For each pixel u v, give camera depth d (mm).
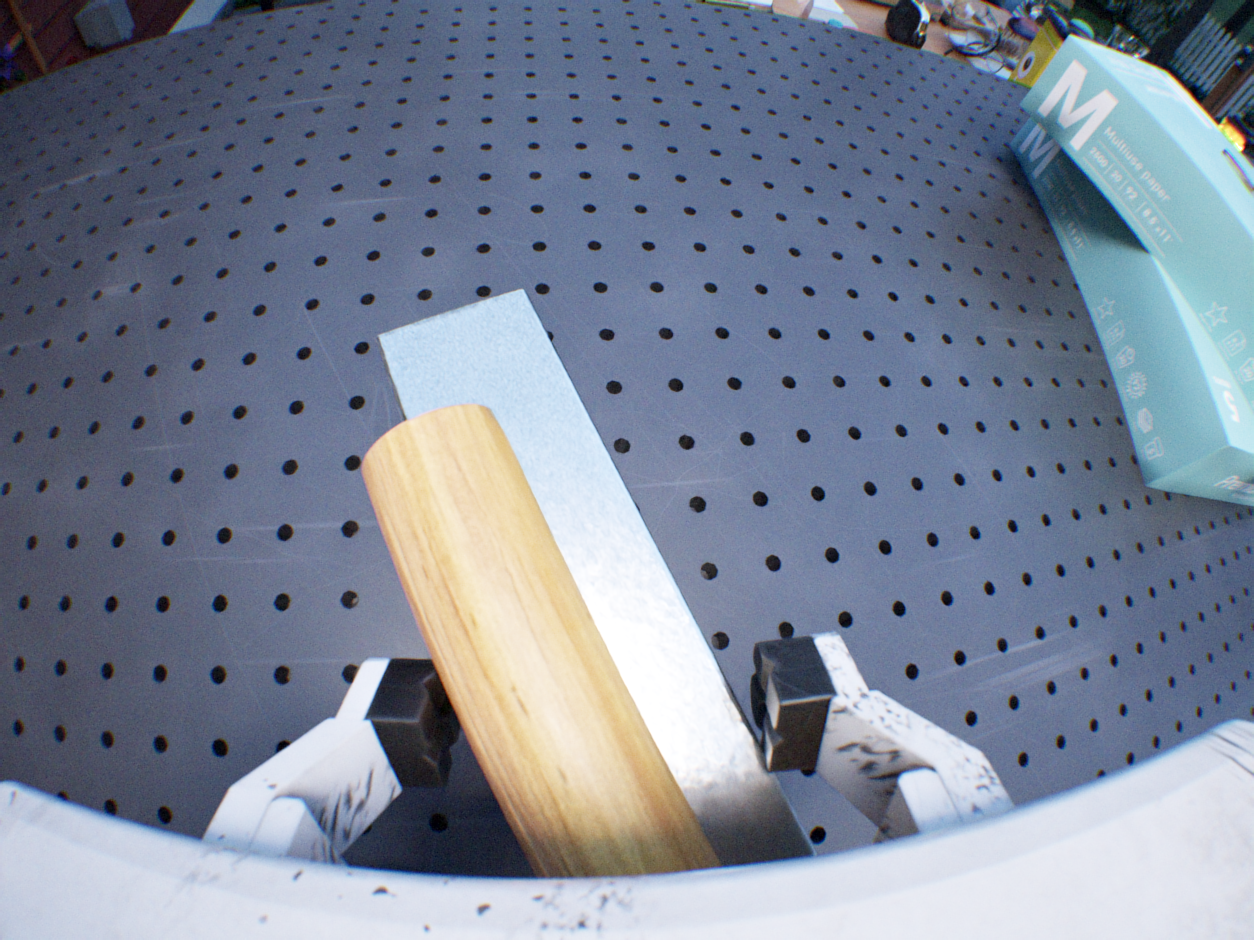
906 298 271
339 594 180
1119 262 273
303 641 172
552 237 250
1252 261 189
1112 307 281
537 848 78
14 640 147
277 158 252
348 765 76
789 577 205
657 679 93
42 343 194
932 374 254
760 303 252
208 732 154
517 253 244
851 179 303
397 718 81
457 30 317
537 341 114
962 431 244
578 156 275
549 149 275
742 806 87
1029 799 181
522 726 81
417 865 150
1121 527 240
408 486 92
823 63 362
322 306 221
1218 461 217
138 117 258
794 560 208
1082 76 237
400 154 261
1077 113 253
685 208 271
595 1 354
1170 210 225
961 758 64
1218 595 236
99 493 176
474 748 86
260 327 213
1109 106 231
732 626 195
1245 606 237
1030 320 284
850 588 207
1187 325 227
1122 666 210
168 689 156
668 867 75
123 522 174
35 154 239
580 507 102
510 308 116
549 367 112
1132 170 237
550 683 83
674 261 255
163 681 157
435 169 259
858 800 79
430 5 329
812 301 258
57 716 142
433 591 88
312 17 313
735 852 83
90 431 185
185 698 156
